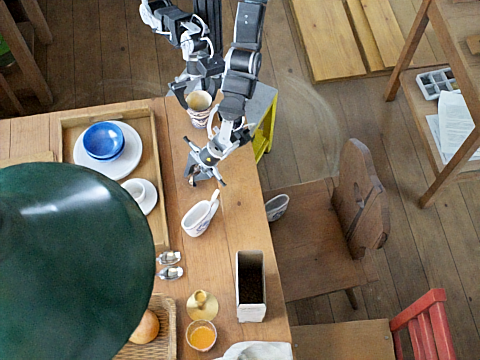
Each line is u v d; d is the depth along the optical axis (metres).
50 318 0.641
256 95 2.035
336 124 2.529
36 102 2.596
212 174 1.482
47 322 0.640
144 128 1.641
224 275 1.446
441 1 1.864
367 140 2.490
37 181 0.716
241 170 1.585
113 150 1.545
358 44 2.733
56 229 0.656
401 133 2.506
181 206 1.536
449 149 2.179
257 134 2.334
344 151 1.612
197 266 1.458
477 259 2.234
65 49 2.738
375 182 1.434
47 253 0.636
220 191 1.556
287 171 2.422
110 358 0.696
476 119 1.788
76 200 0.707
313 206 1.853
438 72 2.334
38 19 2.589
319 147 2.475
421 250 2.254
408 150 2.466
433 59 2.690
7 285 0.616
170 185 1.565
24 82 2.478
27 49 2.275
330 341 1.653
